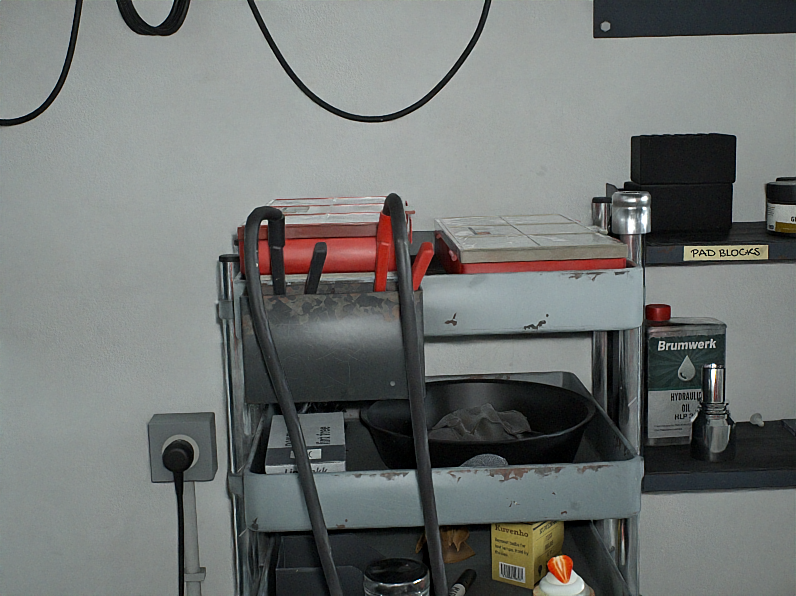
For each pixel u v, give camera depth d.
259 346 1.039
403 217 0.947
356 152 1.492
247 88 1.474
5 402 1.534
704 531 1.597
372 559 1.406
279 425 1.297
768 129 1.504
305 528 1.138
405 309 0.944
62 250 1.501
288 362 1.042
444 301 1.102
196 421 1.497
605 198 1.352
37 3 1.447
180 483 1.477
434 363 1.543
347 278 1.097
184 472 1.506
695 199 1.422
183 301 1.518
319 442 1.226
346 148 1.491
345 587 1.308
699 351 1.447
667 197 1.419
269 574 1.316
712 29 1.475
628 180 1.510
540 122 1.493
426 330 1.107
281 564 1.362
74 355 1.526
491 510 1.140
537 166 1.503
